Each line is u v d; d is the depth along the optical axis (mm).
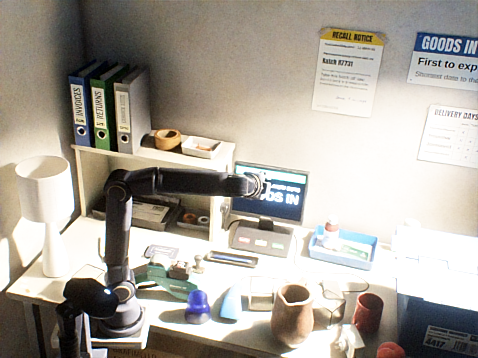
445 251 1767
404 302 1622
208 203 2348
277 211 2140
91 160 2235
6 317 1986
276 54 1992
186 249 2122
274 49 1985
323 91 2006
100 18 2106
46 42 1930
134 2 2042
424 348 1684
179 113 2205
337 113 2034
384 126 2012
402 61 1891
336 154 2110
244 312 1843
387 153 2056
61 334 1041
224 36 2011
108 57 2173
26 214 1787
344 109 2017
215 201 2081
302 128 2097
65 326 1028
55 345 1594
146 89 2117
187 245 2144
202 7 1984
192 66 2098
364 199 2168
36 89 1918
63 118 2115
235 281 1975
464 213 2088
